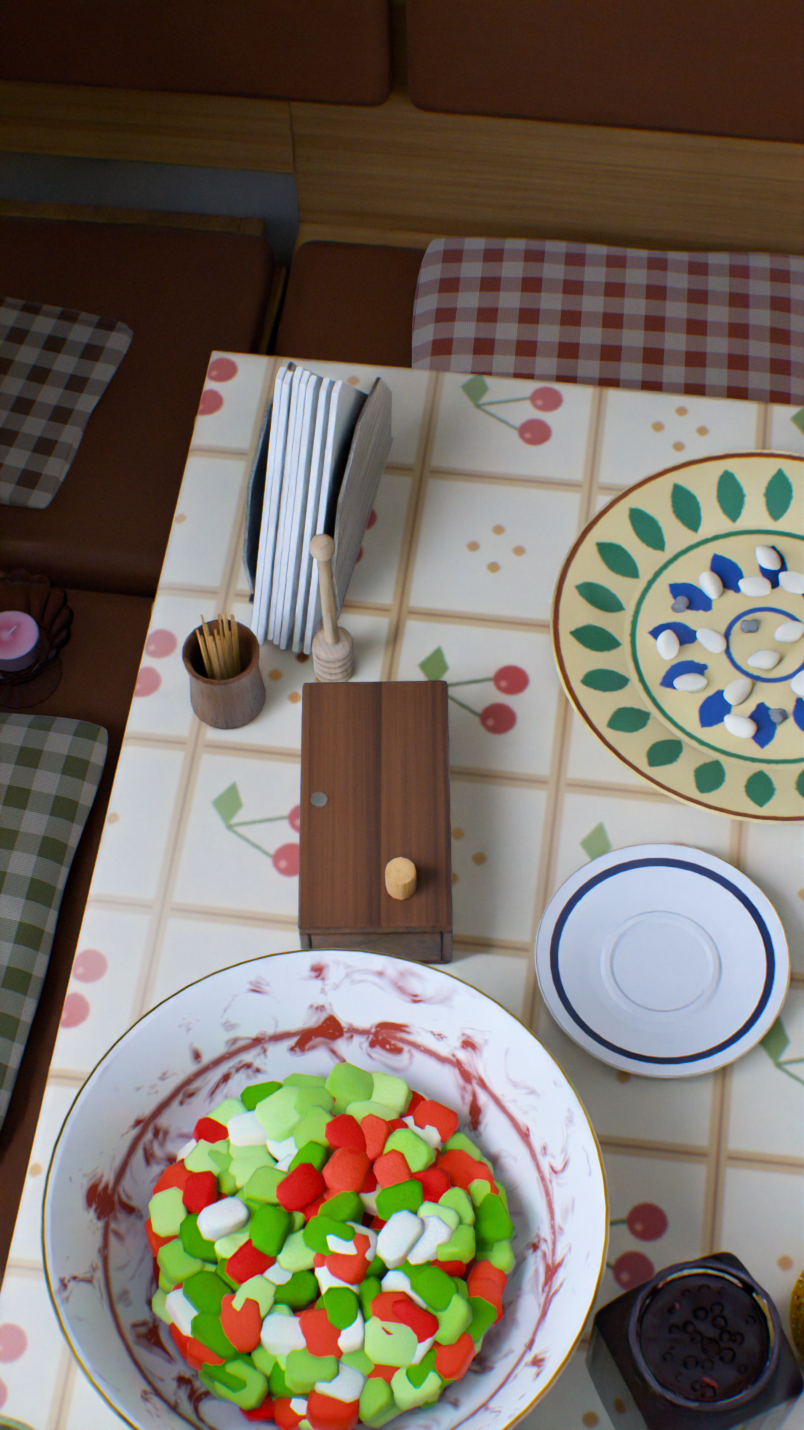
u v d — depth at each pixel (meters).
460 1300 0.890
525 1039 0.915
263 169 1.680
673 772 1.051
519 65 1.505
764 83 1.487
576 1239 0.891
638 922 1.026
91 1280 0.897
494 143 1.623
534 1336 0.892
